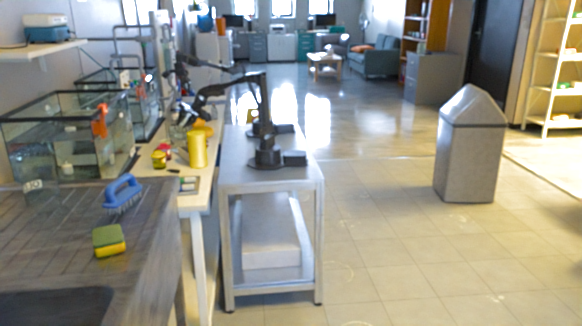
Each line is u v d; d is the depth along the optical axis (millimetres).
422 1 7475
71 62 2208
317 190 1966
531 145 4591
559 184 3624
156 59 2782
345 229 2928
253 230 2416
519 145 4594
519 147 4532
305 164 2099
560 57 4492
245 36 11454
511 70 5127
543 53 4792
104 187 1394
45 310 914
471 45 6038
